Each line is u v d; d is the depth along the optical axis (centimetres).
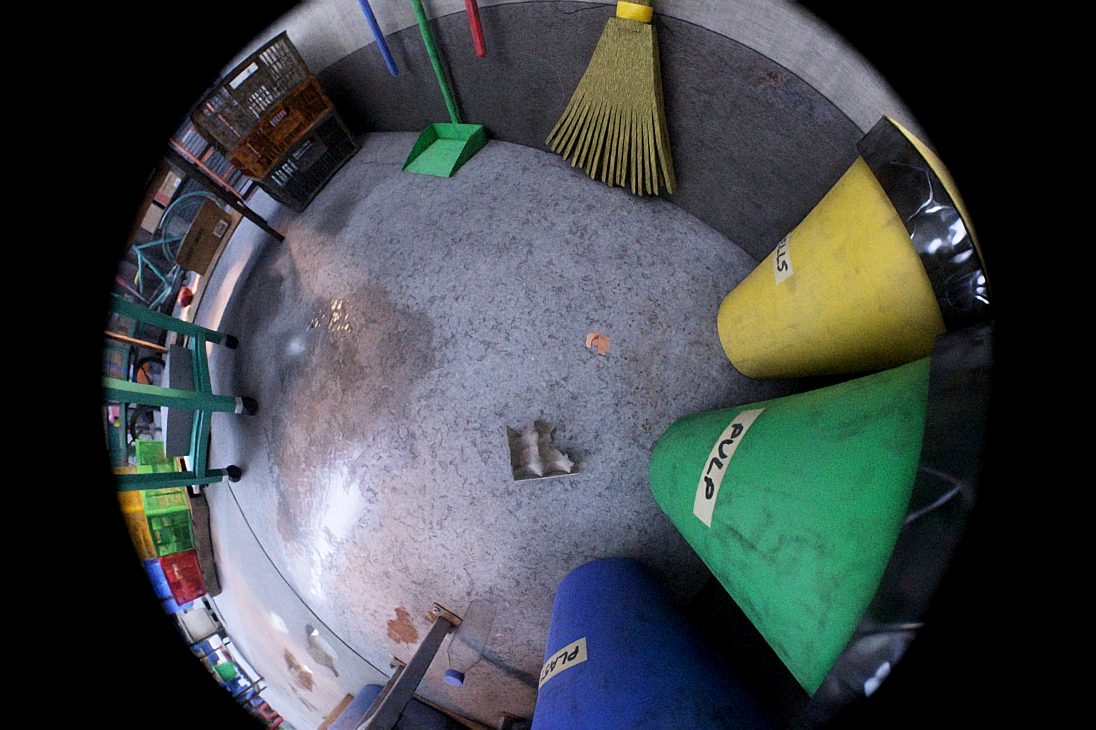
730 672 10.0
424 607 38.1
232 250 62.3
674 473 29.9
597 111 31.1
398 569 39.6
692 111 25.1
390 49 21.8
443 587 38.9
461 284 47.5
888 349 11.1
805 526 8.2
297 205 52.9
